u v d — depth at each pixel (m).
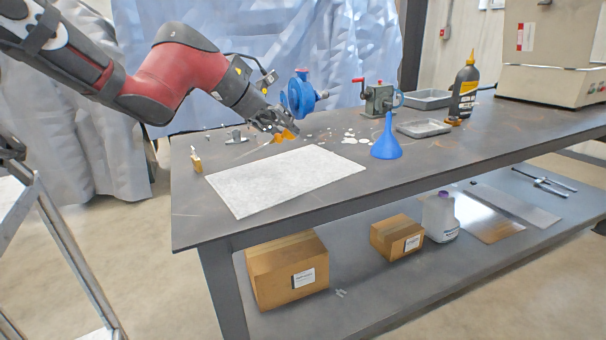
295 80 1.044
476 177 1.959
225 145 1.047
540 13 1.136
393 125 1.153
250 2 2.142
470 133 1.026
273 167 0.846
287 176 0.789
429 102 1.296
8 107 1.884
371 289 1.172
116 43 2.052
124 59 1.958
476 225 1.496
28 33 0.356
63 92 1.957
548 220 1.492
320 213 0.715
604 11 2.288
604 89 1.176
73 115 2.033
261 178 0.787
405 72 4.208
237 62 0.590
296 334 1.016
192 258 1.746
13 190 0.774
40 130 1.936
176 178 0.824
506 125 1.082
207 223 0.619
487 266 1.249
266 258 1.085
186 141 1.110
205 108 2.327
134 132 2.193
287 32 2.332
